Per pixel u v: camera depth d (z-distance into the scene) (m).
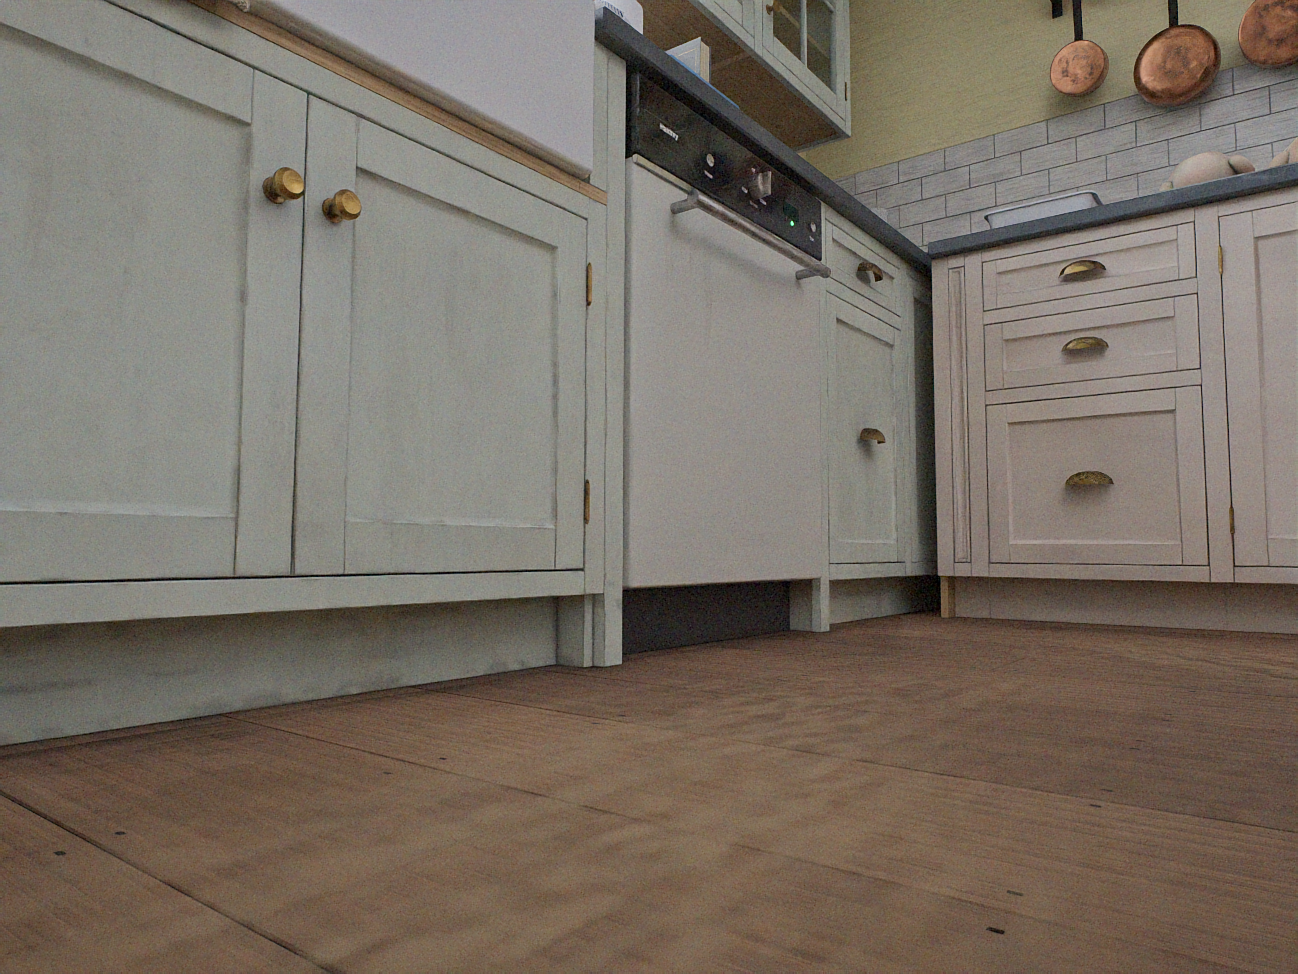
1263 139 2.242
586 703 0.900
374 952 0.344
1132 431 1.848
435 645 1.037
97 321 0.705
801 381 1.644
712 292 1.409
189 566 0.747
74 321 0.692
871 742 0.725
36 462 0.668
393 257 0.938
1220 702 0.926
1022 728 0.785
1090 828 0.503
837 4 2.553
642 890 0.408
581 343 1.163
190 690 0.811
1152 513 1.816
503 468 1.054
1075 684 1.046
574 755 0.674
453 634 1.060
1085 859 0.452
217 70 0.784
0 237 0.655
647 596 1.360
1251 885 0.418
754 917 0.379
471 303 1.024
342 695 0.936
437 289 0.984
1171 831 0.498
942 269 2.114
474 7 1.006
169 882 0.417
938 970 0.332
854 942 0.355
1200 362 1.784
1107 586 1.913
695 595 1.465
